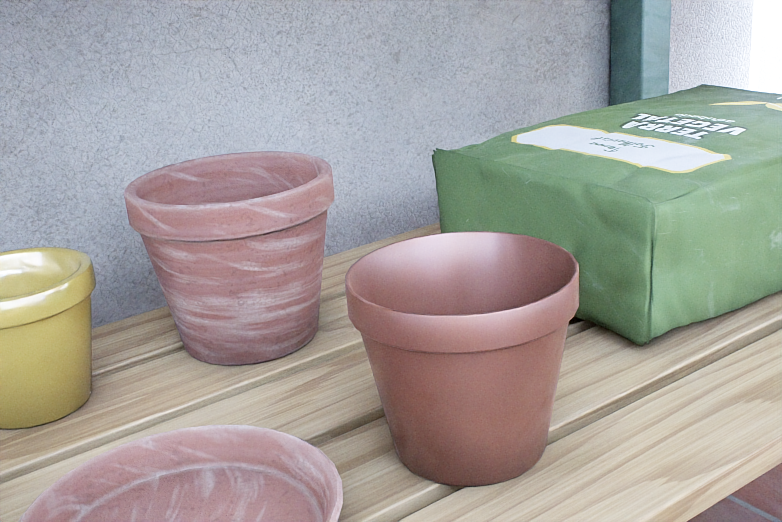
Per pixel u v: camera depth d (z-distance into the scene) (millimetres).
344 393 594
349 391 596
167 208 586
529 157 698
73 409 597
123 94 733
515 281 536
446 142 931
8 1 670
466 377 451
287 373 637
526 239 527
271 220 591
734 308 644
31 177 708
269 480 498
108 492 497
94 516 481
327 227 873
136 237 767
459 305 550
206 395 607
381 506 479
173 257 607
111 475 499
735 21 1146
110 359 669
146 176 663
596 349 624
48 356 568
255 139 808
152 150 757
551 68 989
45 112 703
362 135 871
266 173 703
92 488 491
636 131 727
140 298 782
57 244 732
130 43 727
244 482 498
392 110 884
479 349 439
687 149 668
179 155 772
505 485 488
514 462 486
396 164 902
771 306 665
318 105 836
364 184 886
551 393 486
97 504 491
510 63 955
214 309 619
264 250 602
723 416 534
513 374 455
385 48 863
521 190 659
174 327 713
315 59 823
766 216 633
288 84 814
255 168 704
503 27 938
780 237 649
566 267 498
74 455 562
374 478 503
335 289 759
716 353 614
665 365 596
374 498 486
